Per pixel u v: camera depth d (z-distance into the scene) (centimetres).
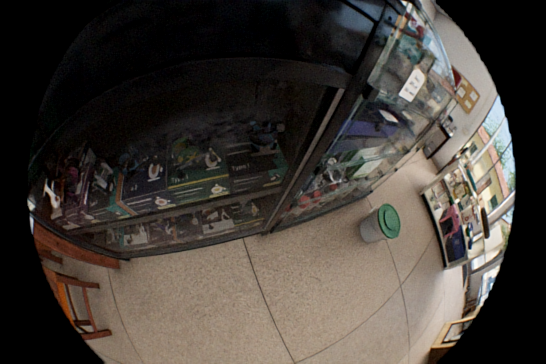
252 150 37.4
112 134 35.2
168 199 30.8
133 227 47.0
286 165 36.9
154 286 56.9
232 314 60.3
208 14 5.8
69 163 14.4
